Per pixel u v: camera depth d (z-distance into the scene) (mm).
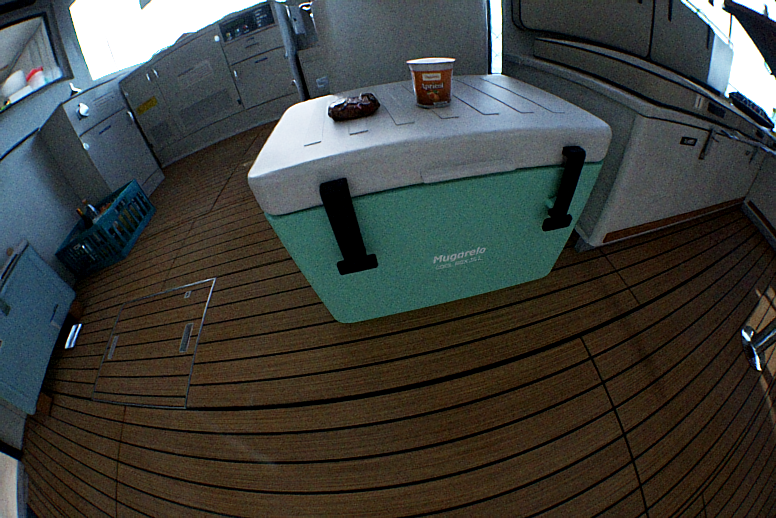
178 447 382
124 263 888
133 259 889
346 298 463
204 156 1621
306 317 572
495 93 375
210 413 437
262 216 875
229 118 1737
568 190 319
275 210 300
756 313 281
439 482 329
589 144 282
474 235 391
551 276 546
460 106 336
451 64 288
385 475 348
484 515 280
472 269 459
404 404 424
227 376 493
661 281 467
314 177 277
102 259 874
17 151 393
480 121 289
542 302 508
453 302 545
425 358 475
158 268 798
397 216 339
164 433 401
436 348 485
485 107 322
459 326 507
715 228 523
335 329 543
